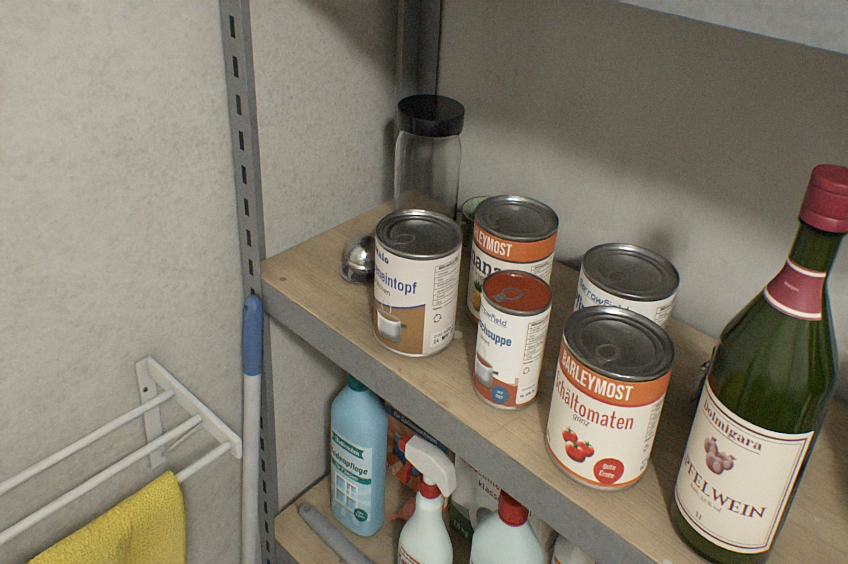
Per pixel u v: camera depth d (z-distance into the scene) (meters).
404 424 1.197
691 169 0.845
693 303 0.896
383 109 1.127
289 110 0.984
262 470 1.098
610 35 0.862
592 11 0.868
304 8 0.947
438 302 0.790
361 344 0.831
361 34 1.038
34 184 0.762
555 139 0.958
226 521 1.179
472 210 0.997
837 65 0.716
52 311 0.826
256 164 0.905
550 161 0.974
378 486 1.122
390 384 0.806
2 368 0.805
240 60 0.804
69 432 0.897
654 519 0.656
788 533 0.655
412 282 0.771
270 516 1.129
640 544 0.634
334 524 1.178
